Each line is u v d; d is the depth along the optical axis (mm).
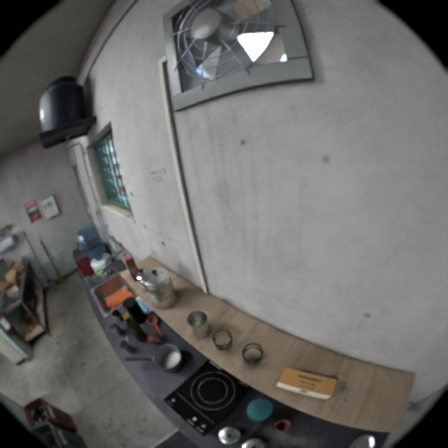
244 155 372
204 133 412
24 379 802
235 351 505
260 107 296
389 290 256
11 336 994
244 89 287
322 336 434
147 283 645
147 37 343
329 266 345
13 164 1659
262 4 214
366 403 220
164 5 236
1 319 906
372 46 102
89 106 888
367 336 323
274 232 410
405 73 91
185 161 501
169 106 430
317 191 303
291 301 464
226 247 548
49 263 2618
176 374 784
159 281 648
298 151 293
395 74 106
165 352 901
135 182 784
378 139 187
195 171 492
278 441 383
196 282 797
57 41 348
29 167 1964
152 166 628
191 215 595
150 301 742
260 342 520
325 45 154
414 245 196
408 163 164
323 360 406
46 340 1560
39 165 2126
